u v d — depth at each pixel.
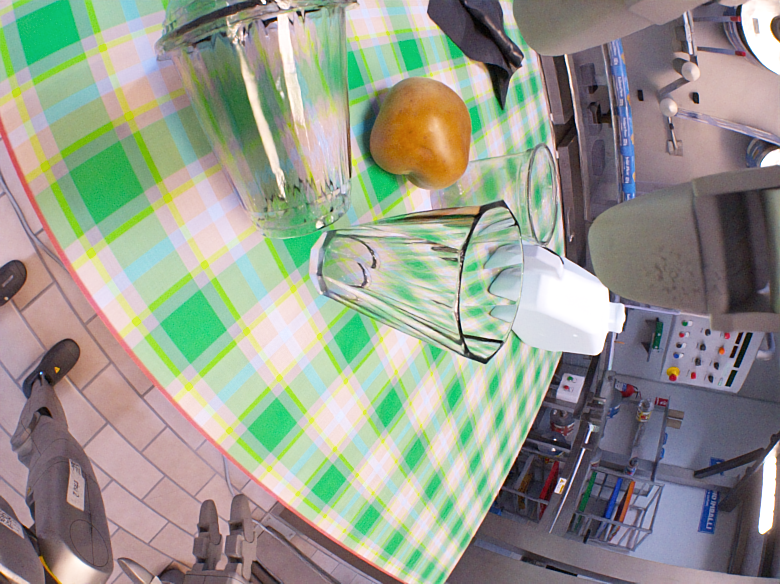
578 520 2.577
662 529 2.417
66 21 0.090
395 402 0.351
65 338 0.637
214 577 0.266
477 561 0.911
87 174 0.126
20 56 0.077
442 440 0.445
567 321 0.430
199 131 0.170
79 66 0.106
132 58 0.127
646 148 1.176
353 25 0.238
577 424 1.578
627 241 0.060
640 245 0.057
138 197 0.150
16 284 0.507
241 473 1.099
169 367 0.176
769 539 1.256
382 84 0.275
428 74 0.321
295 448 0.257
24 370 0.543
